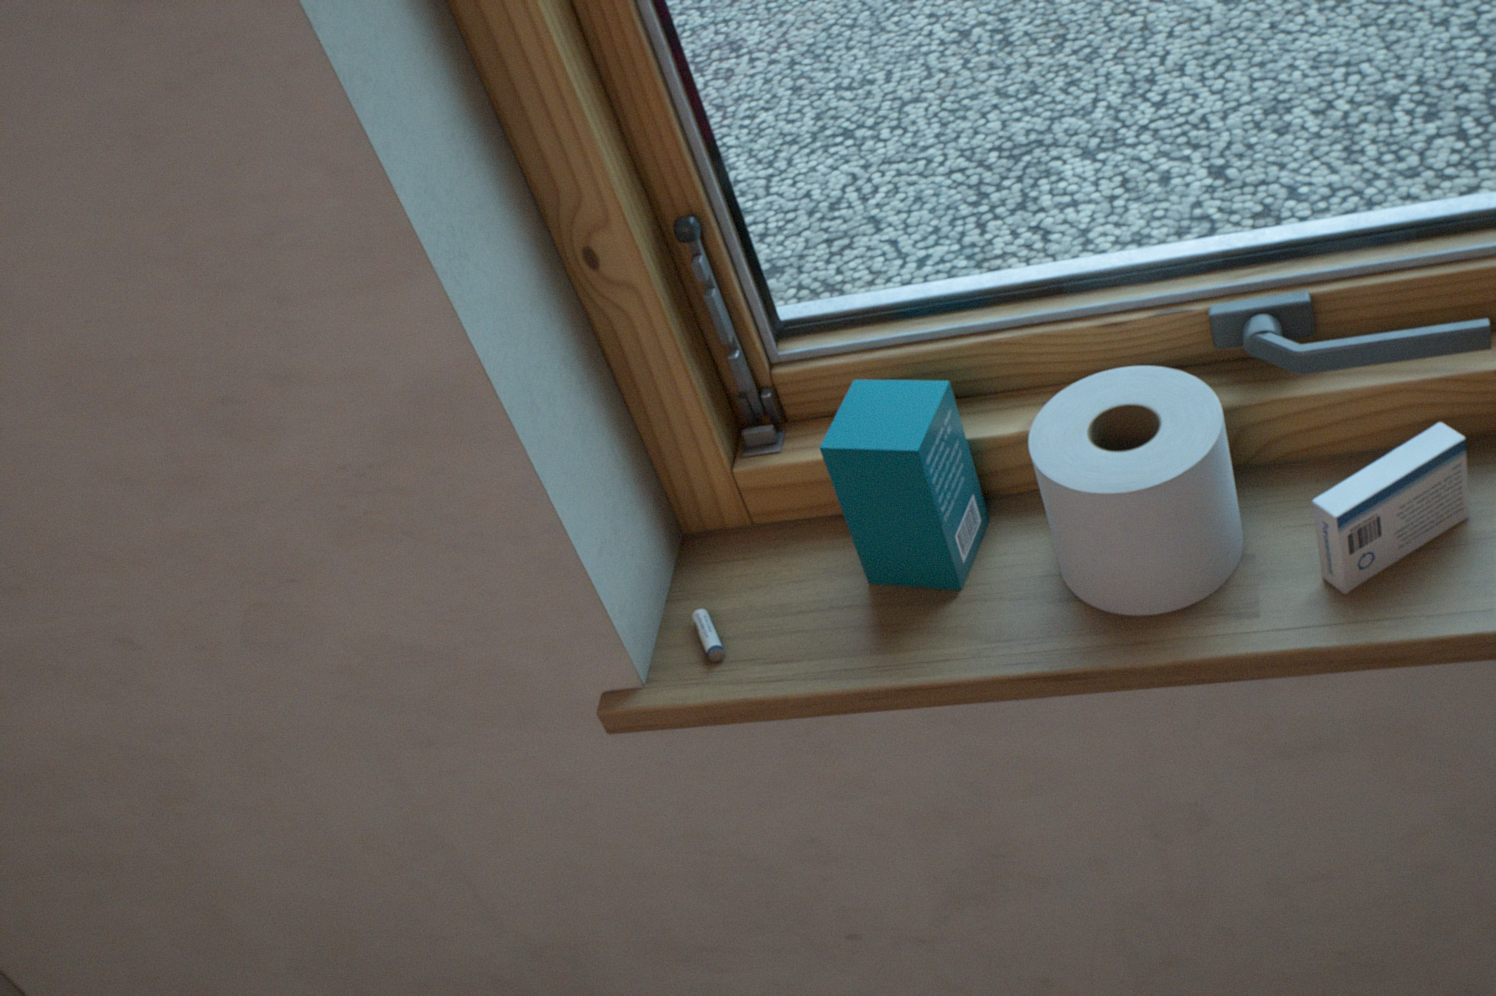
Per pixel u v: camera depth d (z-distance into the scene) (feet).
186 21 2.775
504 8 3.193
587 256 3.551
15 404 3.430
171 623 3.828
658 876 4.217
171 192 3.014
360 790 4.155
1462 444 3.265
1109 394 3.452
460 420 3.283
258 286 3.131
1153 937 4.086
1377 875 3.806
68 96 2.908
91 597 3.807
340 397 3.288
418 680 3.836
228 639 3.837
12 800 4.412
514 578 3.562
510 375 3.286
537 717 3.863
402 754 4.032
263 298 3.148
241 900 4.578
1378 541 3.303
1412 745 3.506
